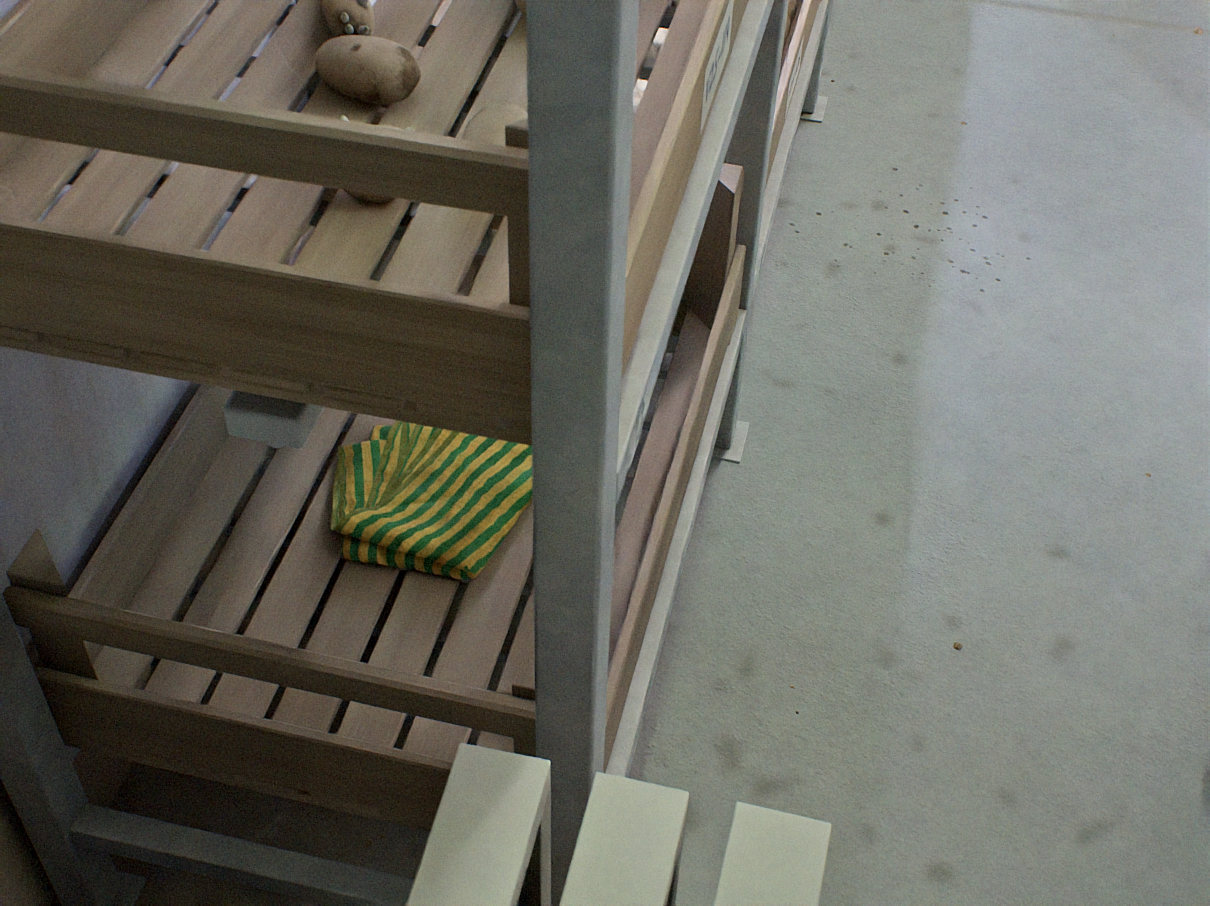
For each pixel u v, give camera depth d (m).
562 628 0.796
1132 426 1.647
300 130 0.660
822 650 1.429
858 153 1.990
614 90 0.558
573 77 0.558
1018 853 1.286
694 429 1.240
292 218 0.866
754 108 1.303
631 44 0.568
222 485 1.263
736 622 1.449
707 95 0.910
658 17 1.028
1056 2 2.272
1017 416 1.654
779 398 1.665
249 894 1.243
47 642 1.033
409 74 0.927
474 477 1.245
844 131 2.024
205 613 1.171
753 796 1.318
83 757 1.229
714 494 1.563
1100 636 1.448
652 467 1.290
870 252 1.846
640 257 0.764
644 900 0.706
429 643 1.156
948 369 1.704
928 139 2.016
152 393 1.231
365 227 0.862
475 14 1.025
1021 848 1.289
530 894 0.815
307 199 0.879
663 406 1.341
